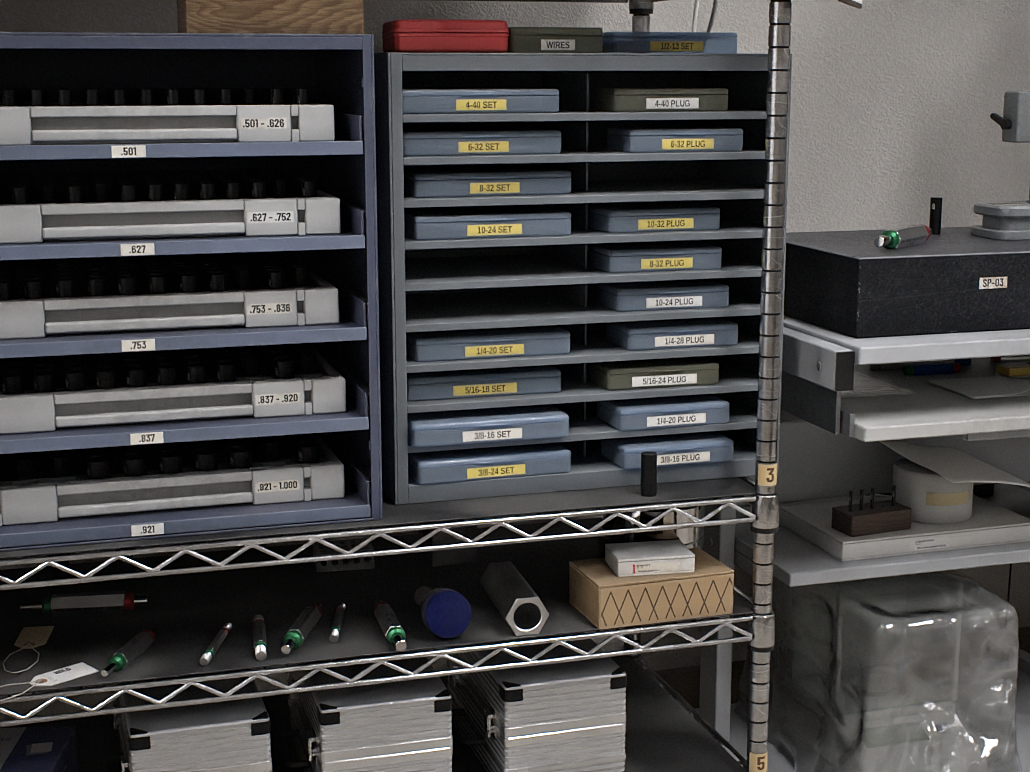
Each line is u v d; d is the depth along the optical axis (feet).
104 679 5.475
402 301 5.746
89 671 5.539
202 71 6.340
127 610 6.149
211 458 5.697
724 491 6.076
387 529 5.615
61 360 6.120
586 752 6.155
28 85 6.157
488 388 5.988
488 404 5.927
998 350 6.209
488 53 5.664
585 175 6.106
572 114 5.807
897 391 6.799
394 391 5.802
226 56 6.357
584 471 6.098
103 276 5.606
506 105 5.777
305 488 5.753
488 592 6.149
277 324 5.594
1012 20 8.270
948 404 6.543
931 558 6.935
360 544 5.598
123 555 5.355
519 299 6.421
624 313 6.042
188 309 5.537
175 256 6.177
